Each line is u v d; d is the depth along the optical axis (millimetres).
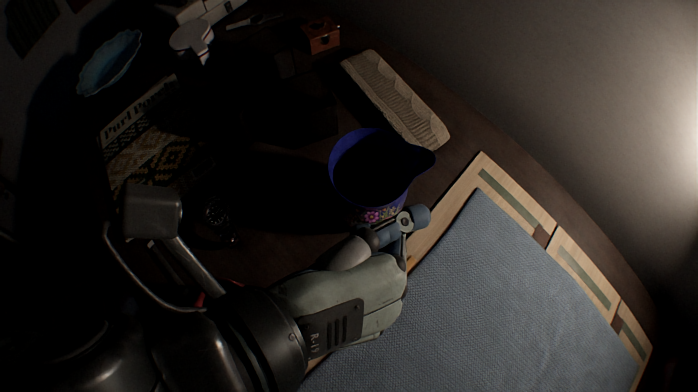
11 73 637
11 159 894
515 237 394
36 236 1115
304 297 141
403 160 336
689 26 108
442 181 437
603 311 347
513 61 415
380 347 341
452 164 449
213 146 452
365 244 172
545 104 417
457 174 442
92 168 445
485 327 347
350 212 325
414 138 427
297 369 122
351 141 338
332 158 323
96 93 525
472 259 383
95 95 522
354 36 561
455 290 367
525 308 355
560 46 328
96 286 734
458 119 483
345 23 579
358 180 425
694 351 236
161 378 89
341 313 147
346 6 625
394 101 454
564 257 384
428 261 383
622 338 324
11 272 1076
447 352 337
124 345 74
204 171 428
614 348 317
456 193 424
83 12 913
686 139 207
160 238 101
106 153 443
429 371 328
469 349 337
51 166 1256
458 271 377
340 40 556
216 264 386
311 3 611
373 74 474
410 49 582
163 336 91
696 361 217
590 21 262
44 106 1007
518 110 473
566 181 476
